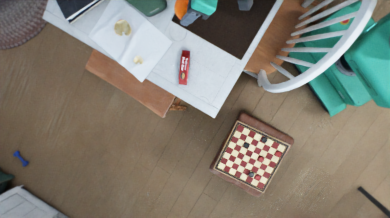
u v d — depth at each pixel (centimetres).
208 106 82.8
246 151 120.3
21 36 173.1
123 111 169.6
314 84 132.9
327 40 118.6
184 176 169.5
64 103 176.5
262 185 121.7
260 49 105.1
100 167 180.0
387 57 77.0
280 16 101.7
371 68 78.3
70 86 173.5
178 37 80.8
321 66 63.4
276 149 117.6
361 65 79.6
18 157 188.1
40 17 168.1
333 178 152.3
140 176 175.4
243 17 76.1
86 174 183.1
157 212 177.8
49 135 183.1
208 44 79.5
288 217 161.4
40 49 172.9
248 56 77.9
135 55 84.2
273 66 99.8
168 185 172.8
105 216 186.2
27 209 175.9
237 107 155.5
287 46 103.1
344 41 59.4
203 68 81.0
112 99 169.5
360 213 152.9
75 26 86.4
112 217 185.2
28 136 186.5
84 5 80.5
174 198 173.6
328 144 149.6
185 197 172.0
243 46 77.5
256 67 106.6
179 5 52.2
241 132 119.2
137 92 104.6
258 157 119.7
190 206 172.5
